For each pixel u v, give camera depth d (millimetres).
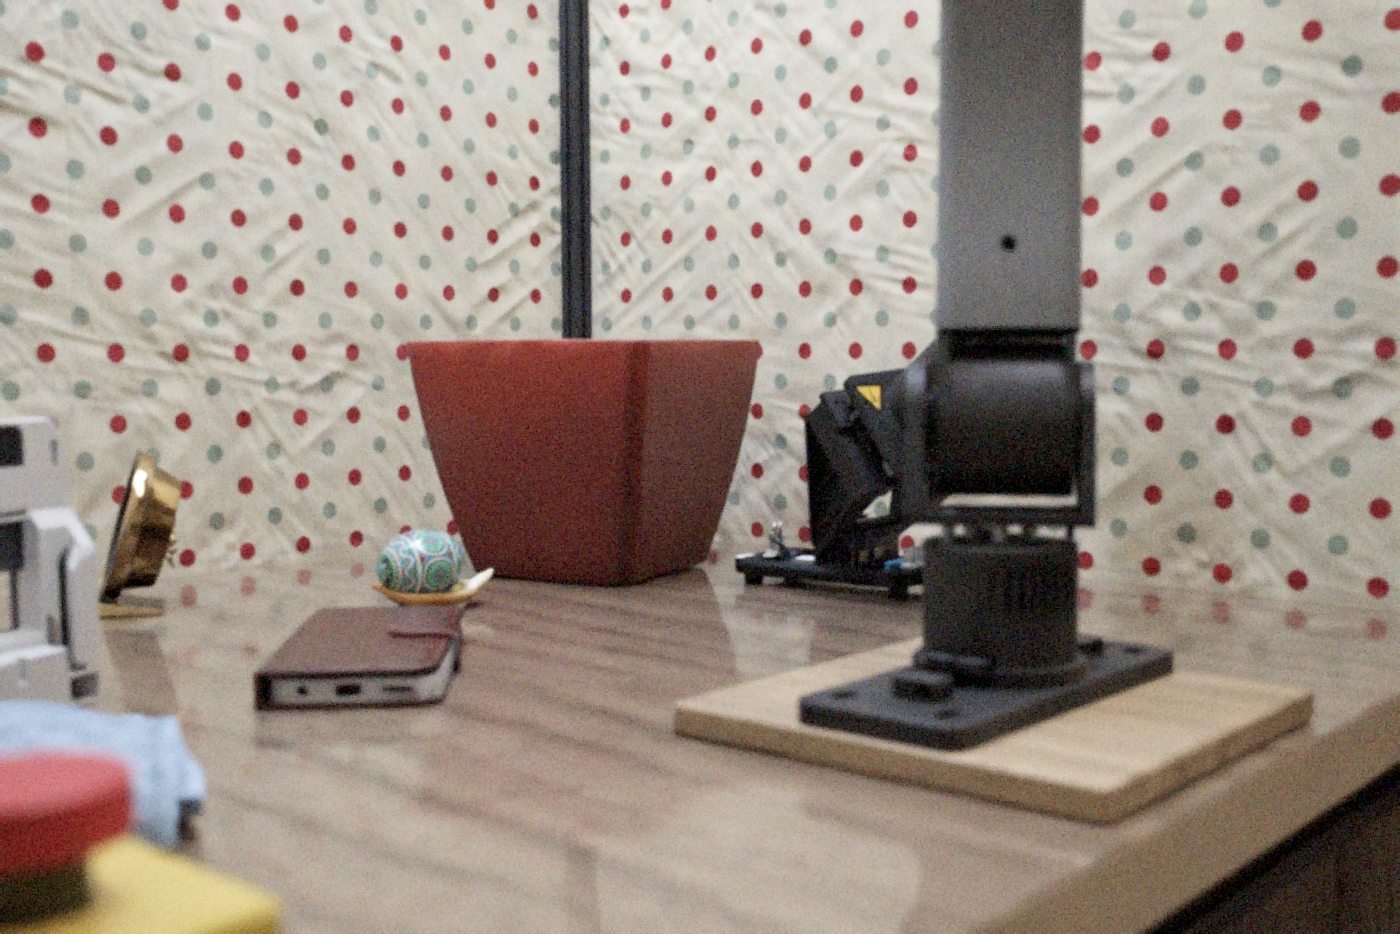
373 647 722
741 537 1260
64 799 271
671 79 1280
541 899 441
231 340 1107
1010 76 633
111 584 909
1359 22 919
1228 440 988
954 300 627
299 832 504
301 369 1153
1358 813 699
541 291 1336
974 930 419
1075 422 610
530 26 1311
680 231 1283
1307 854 648
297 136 1140
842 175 1172
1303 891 1062
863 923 422
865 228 1161
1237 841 560
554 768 580
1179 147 997
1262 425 973
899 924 421
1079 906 465
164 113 1058
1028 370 620
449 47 1245
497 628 877
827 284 1188
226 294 1102
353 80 1176
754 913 429
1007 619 606
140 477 909
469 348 1028
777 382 1226
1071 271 621
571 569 1039
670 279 1294
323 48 1154
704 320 1272
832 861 473
